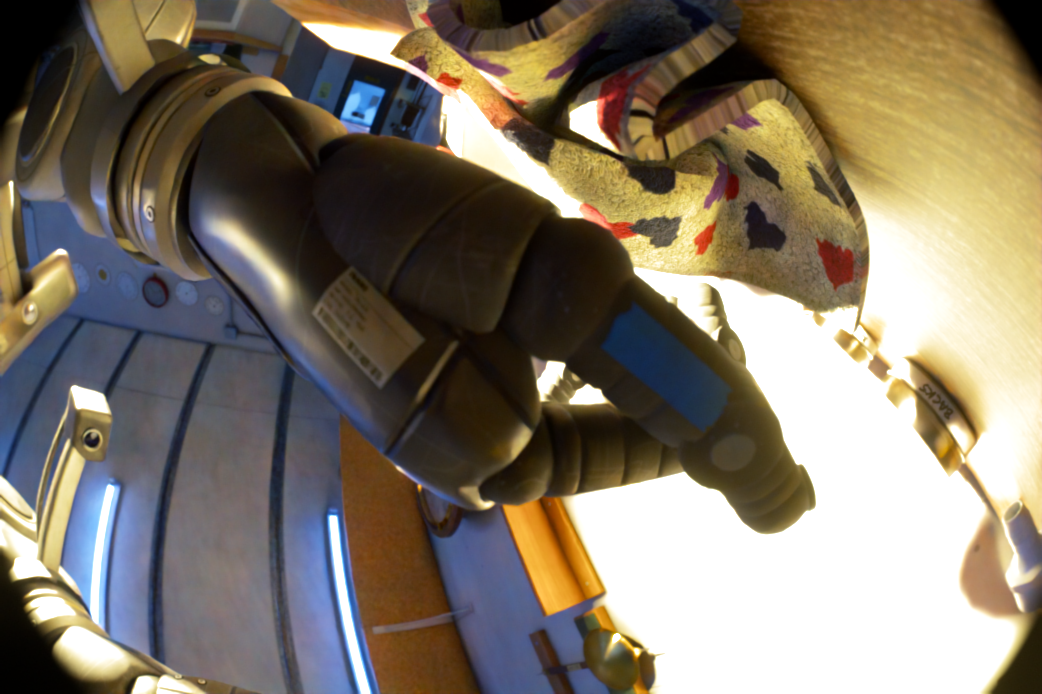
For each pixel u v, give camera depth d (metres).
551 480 0.051
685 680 0.295
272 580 1.013
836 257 0.072
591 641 0.399
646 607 0.386
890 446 0.199
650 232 0.098
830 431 0.257
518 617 0.611
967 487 0.114
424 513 0.841
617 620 0.417
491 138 0.248
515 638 0.606
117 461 0.789
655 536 0.408
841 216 0.060
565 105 0.072
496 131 0.076
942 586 0.100
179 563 0.755
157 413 1.138
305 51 1.152
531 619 0.577
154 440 1.036
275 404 1.731
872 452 0.214
